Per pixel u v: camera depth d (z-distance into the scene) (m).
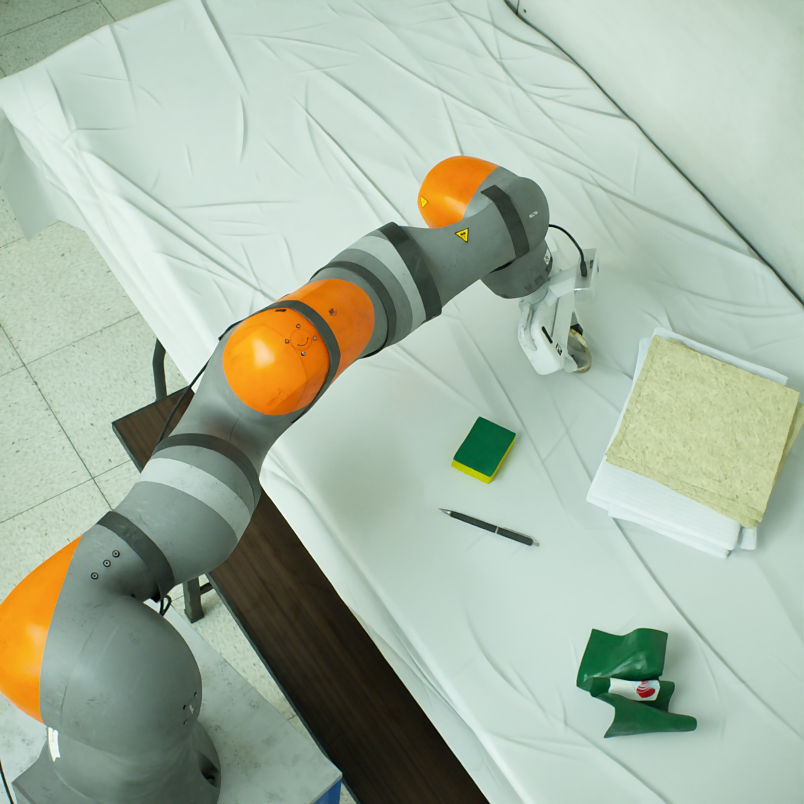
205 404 1.857
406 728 2.225
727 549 2.072
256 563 2.361
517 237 2.000
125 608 1.648
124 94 2.483
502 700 1.929
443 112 2.505
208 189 2.378
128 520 1.704
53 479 2.922
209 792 1.943
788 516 2.117
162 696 1.620
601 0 2.441
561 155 2.468
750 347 2.277
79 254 3.232
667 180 2.442
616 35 2.450
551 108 2.526
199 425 1.812
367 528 2.052
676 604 2.028
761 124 2.232
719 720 1.937
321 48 2.572
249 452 1.822
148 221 2.309
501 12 2.642
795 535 2.100
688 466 2.080
